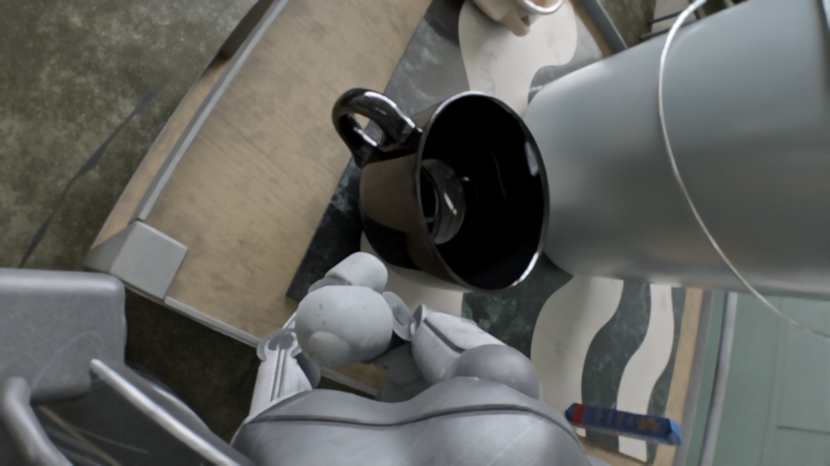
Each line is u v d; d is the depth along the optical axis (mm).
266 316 259
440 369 97
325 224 285
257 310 256
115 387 56
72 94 816
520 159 306
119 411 56
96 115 850
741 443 1618
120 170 882
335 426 75
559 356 453
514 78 425
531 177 306
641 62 327
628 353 563
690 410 713
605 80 349
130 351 877
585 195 354
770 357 1721
